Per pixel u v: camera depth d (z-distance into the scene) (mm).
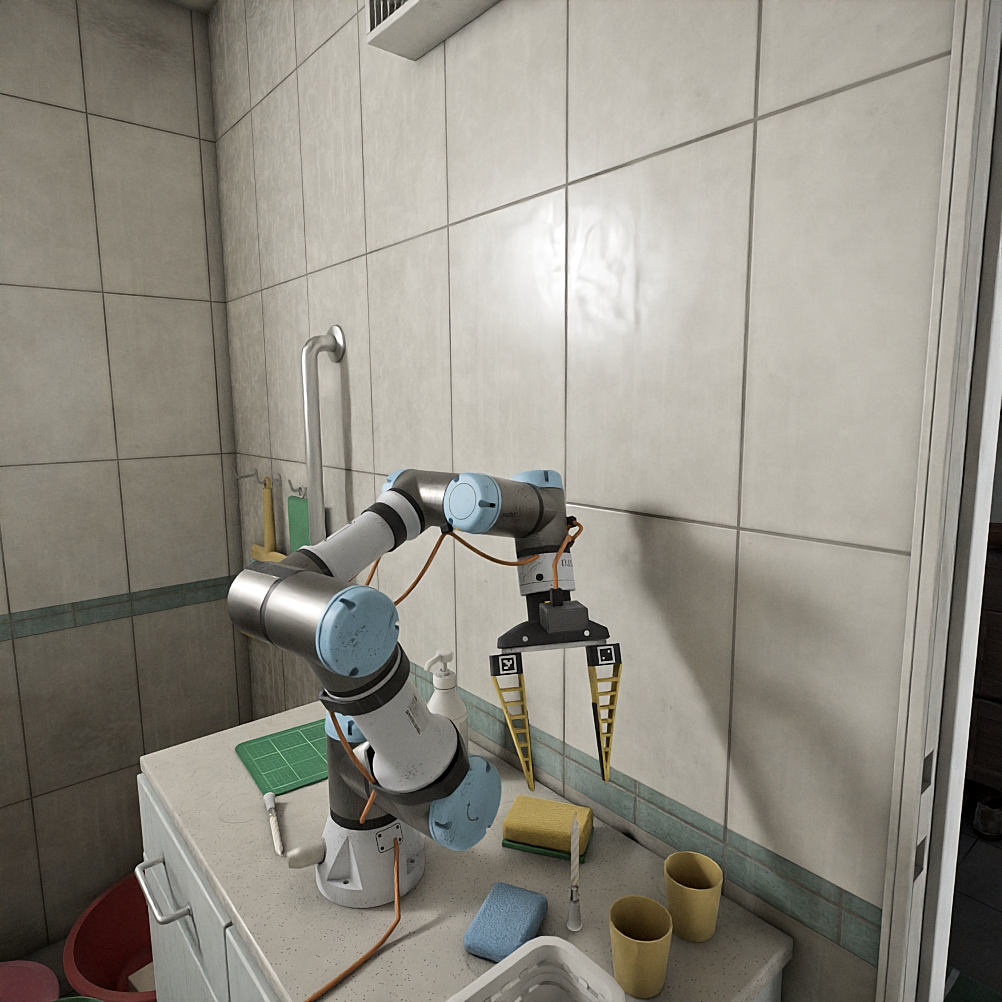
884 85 559
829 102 593
